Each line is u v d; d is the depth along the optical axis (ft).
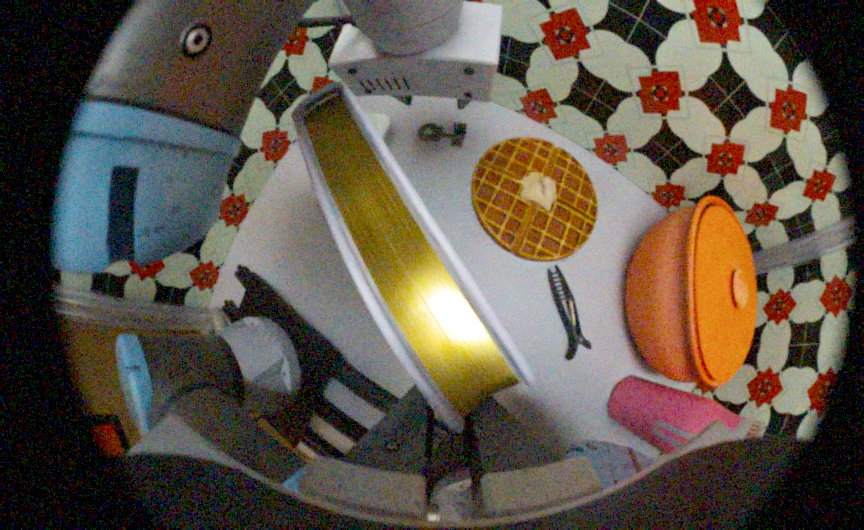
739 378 0.422
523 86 0.886
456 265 0.191
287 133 0.973
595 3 0.360
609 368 0.792
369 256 0.203
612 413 0.698
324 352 0.744
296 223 0.945
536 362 0.812
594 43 0.507
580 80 0.692
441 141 1.017
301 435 0.661
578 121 0.890
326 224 0.940
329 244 0.920
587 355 0.810
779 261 0.334
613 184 0.970
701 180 0.628
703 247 0.459
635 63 0.471
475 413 0.196
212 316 0.594
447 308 0.193
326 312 0.860
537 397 0.781
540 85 0.831
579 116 0.861
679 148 0.615
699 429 0.270
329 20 0.246
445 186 0.966
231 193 0.810
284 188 0.989
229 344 0.494
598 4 0.357
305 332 0.759
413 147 1.013
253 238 0.935
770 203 0.322
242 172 0.822
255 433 0.277
